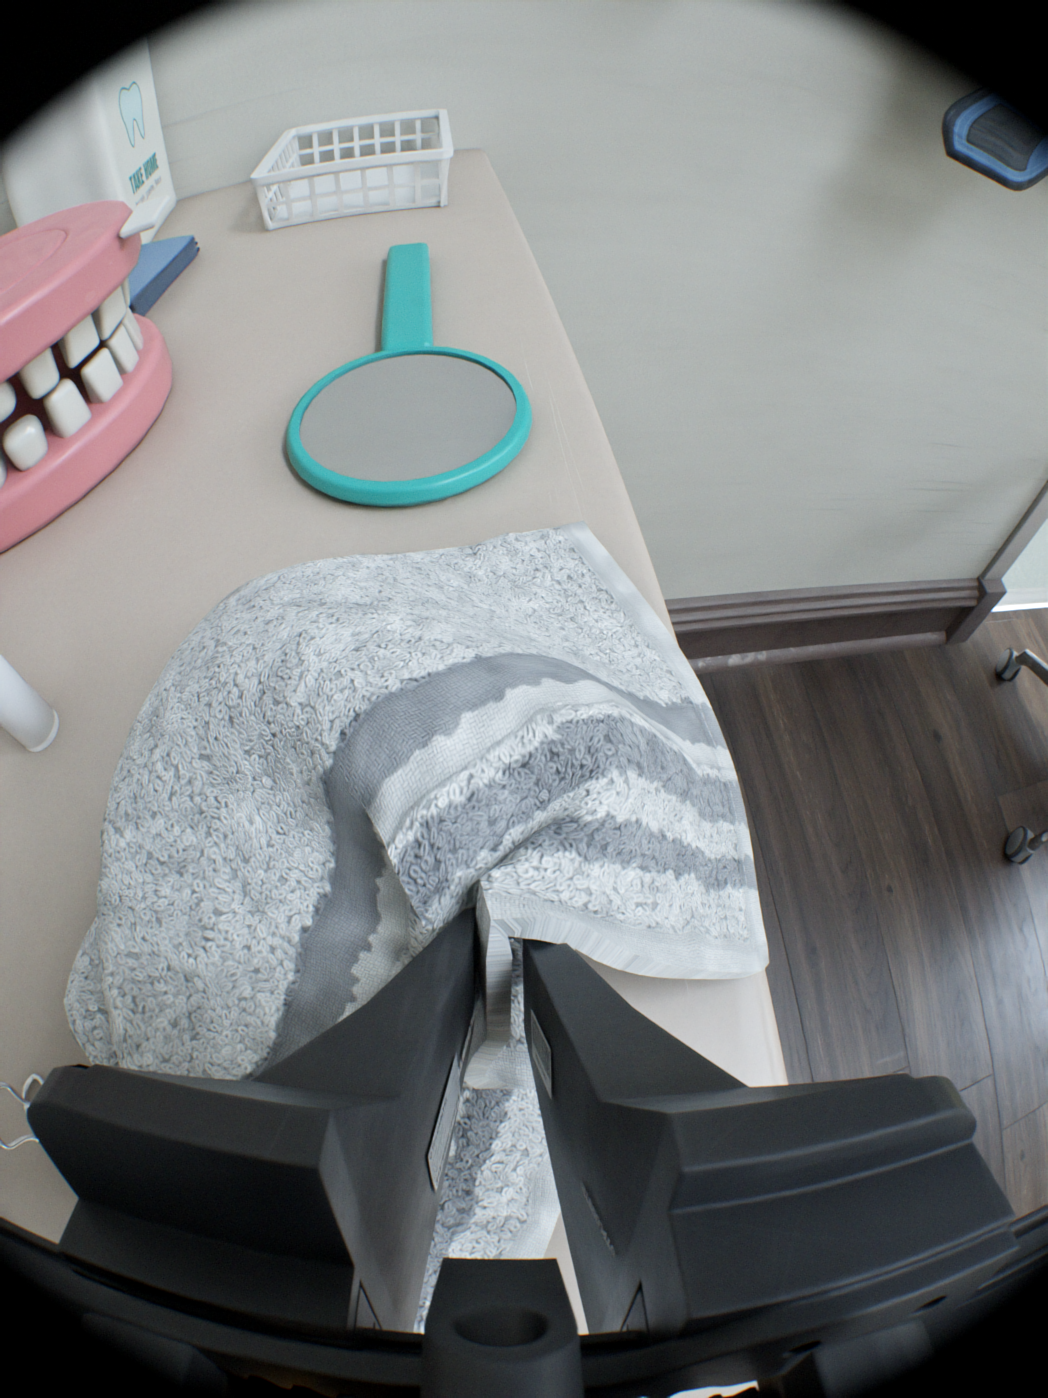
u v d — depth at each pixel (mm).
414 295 276
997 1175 777
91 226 177
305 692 126
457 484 221
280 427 245
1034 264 522
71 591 207
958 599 1150
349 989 132
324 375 262
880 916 1024
